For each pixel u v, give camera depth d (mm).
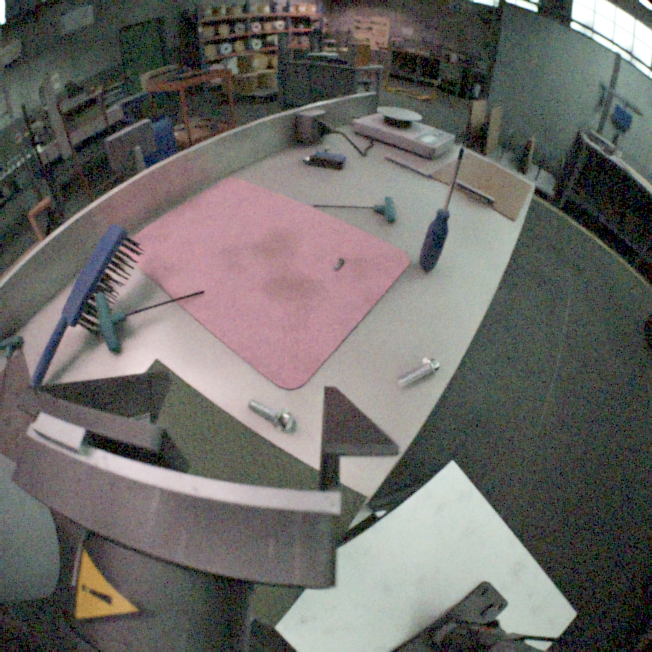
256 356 370
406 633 244
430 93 5045
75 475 57
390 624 257
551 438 1104
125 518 52
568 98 1893
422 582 295
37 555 149
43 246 369
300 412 334
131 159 960
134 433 66
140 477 62
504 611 240
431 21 4450
